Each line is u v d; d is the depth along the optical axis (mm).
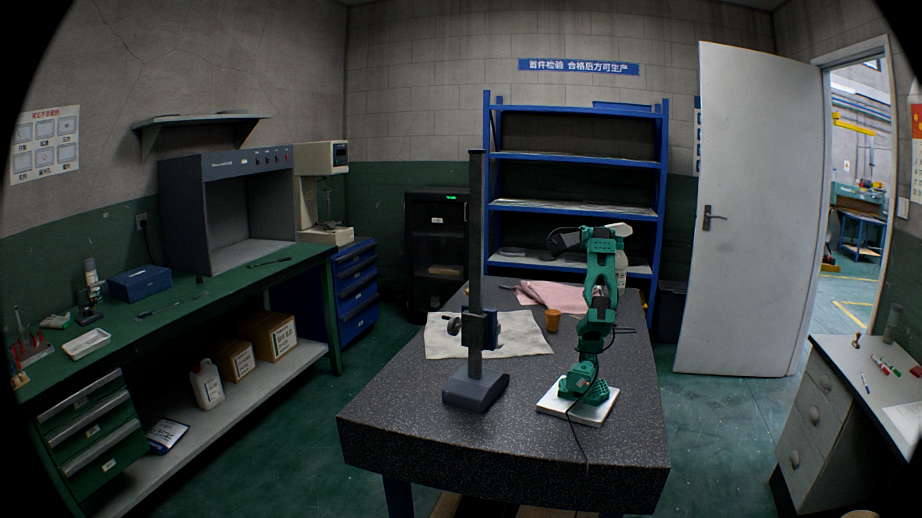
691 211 2956
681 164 2893
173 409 1665
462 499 1317
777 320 2256
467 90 3182
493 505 1289
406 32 3175
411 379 949
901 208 1103
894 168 1137
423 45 3171
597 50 2844
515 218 3340
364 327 3045
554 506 714
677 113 2804
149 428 1476
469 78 3153
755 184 2129
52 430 711
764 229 2170
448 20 3066
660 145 2746
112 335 1099
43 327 1032
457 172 3369
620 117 2912
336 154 2655
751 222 2190
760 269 2232
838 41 1457
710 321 2409
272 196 2390
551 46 2927
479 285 822
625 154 2994
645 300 2949
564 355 1064
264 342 2217
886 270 1242
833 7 1393
